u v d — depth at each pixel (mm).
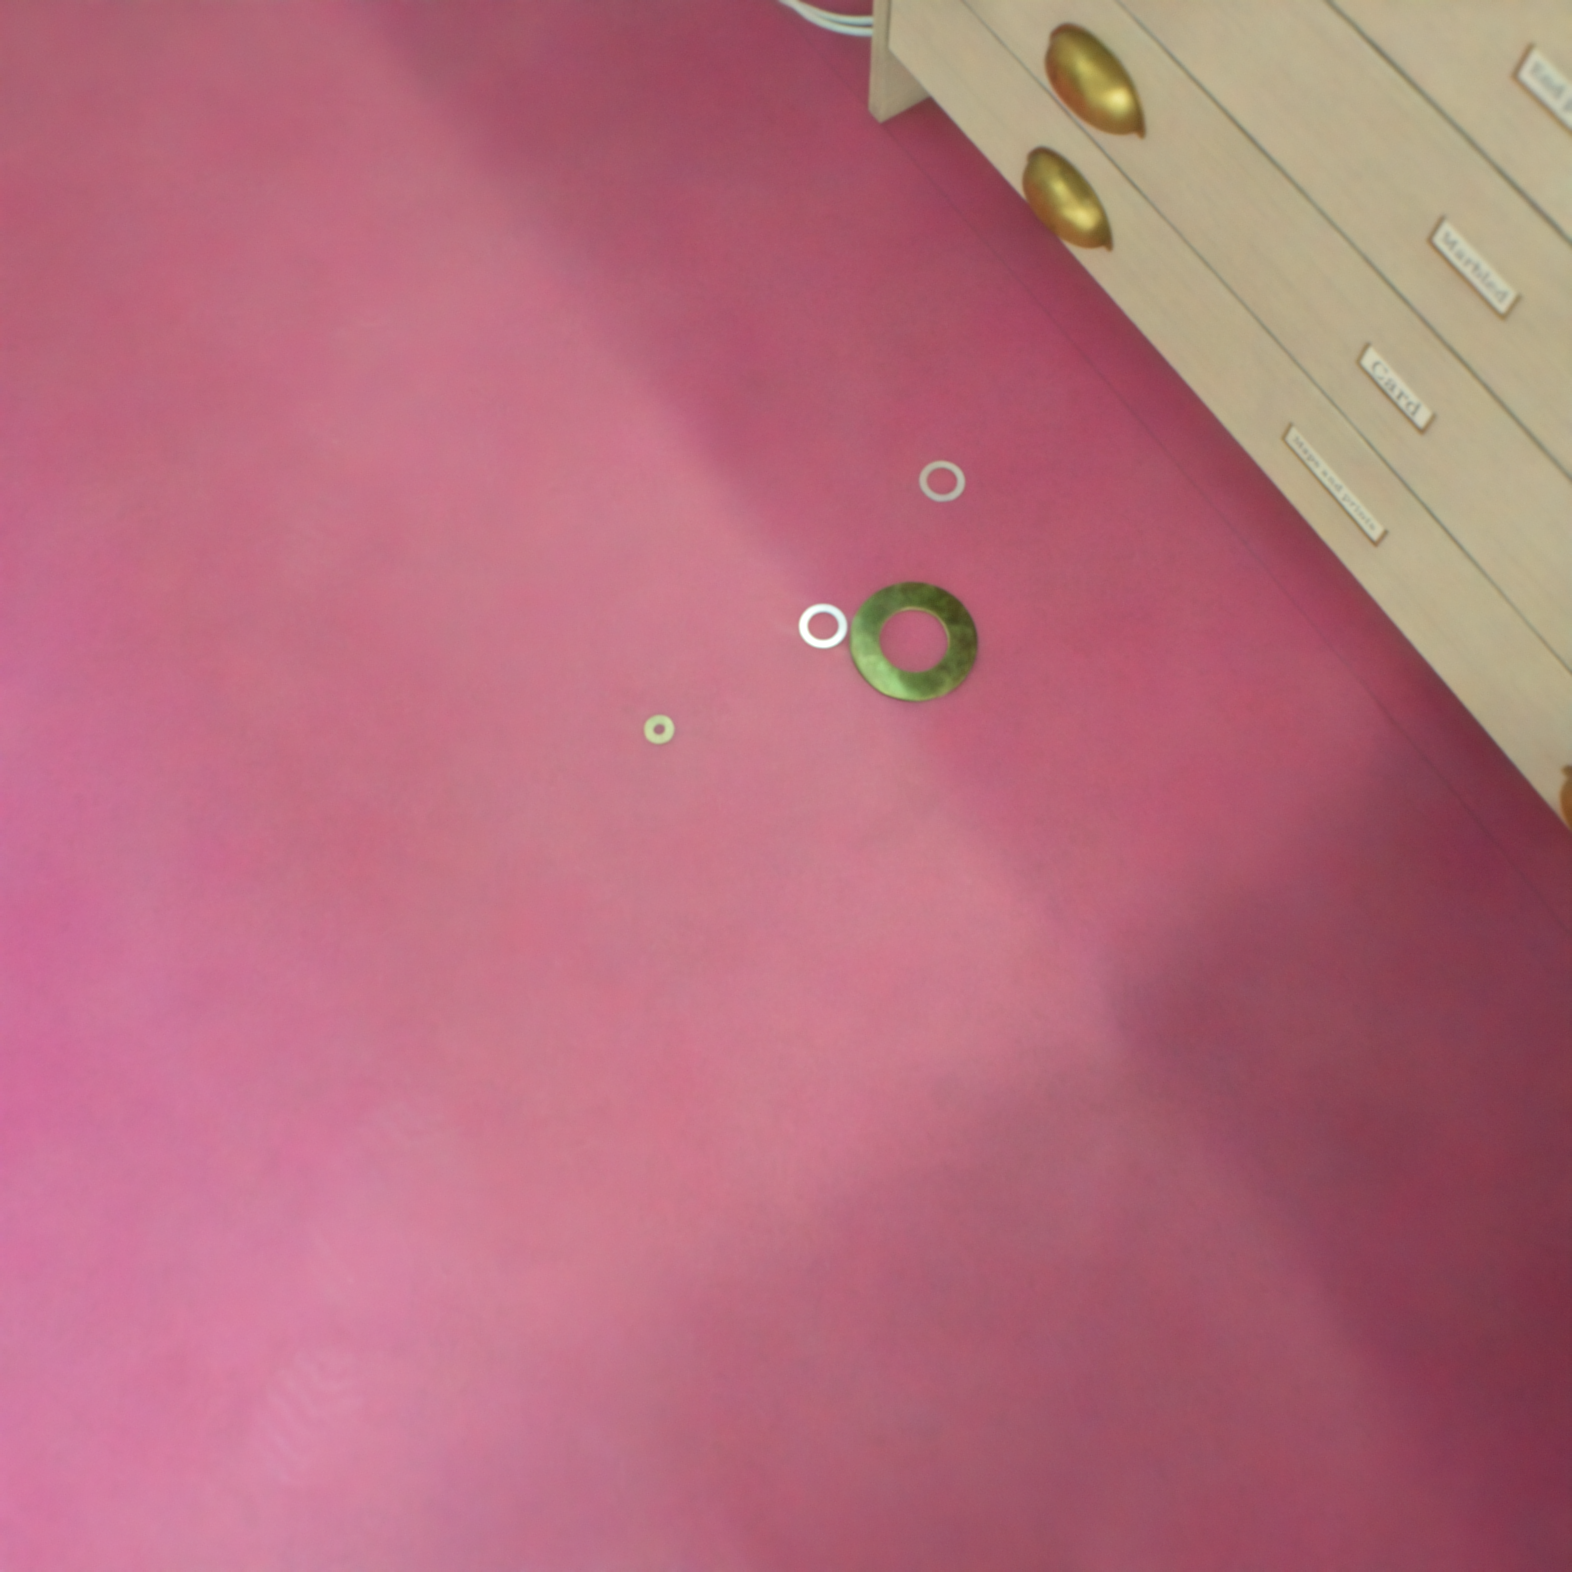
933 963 1088
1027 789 1128
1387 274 872
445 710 1148
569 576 1182
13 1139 1051
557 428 1222
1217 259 1007
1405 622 1056
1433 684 1153
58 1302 1018
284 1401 999
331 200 1292
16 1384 1001
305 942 1094
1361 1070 1064
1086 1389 1000
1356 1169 1043
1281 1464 985
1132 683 1153
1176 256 1046
